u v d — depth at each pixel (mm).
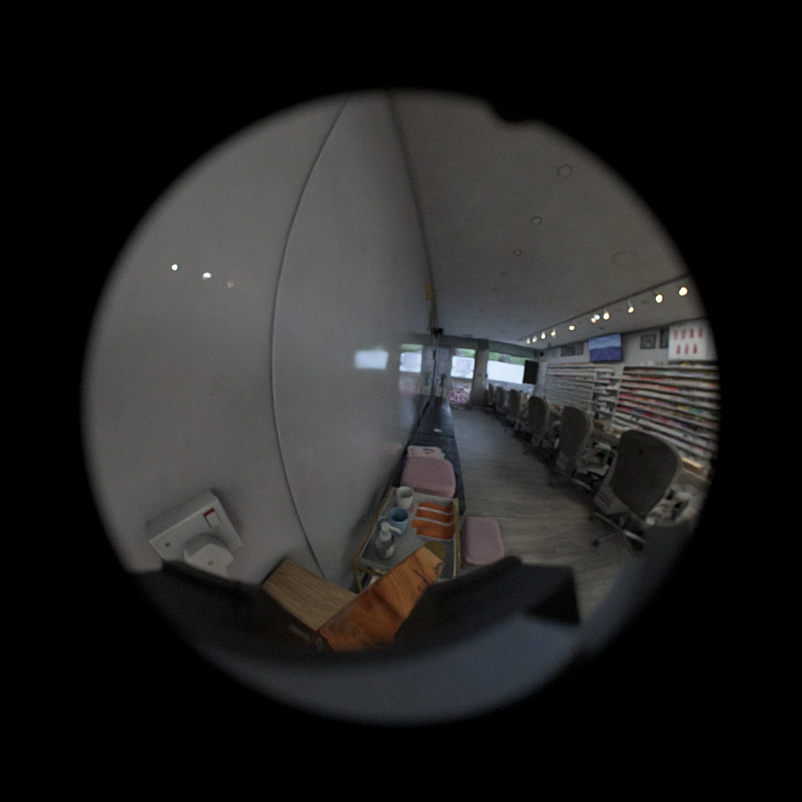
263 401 205
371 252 397
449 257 1409
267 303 176
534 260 1059
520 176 345
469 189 552
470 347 5351
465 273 1671
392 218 462
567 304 1569
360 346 462
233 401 158
